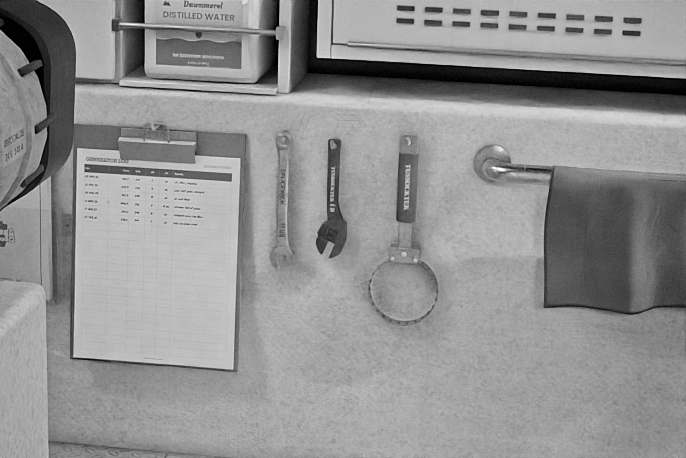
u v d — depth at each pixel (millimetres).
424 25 2099
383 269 2179
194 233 2182
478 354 2192
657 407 2177
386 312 2194
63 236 2230
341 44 2125
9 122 1168
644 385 2171
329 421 2246
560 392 2190
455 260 2163
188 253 2188
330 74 2296
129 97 2167
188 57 2153
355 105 2129
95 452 2278
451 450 2232
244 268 2206
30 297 1367
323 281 2195
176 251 2190
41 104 1235
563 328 2166
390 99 2141
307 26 2265
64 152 1336
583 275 2098
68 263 2239
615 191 2049
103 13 2141
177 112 2163
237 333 2199
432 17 2095
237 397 2255
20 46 1349
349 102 2131
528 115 2102
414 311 2188
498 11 2080
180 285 2196
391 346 2206
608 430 2194
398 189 2129
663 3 2051
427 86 2234
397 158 2138
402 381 2216
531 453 2217
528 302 2164
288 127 2147
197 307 2198
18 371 1337
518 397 2199
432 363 2204
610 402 2184
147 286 2203
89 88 2174
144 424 2285
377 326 2201
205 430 2274
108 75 2162
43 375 1404
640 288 2075
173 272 2195
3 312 1320
